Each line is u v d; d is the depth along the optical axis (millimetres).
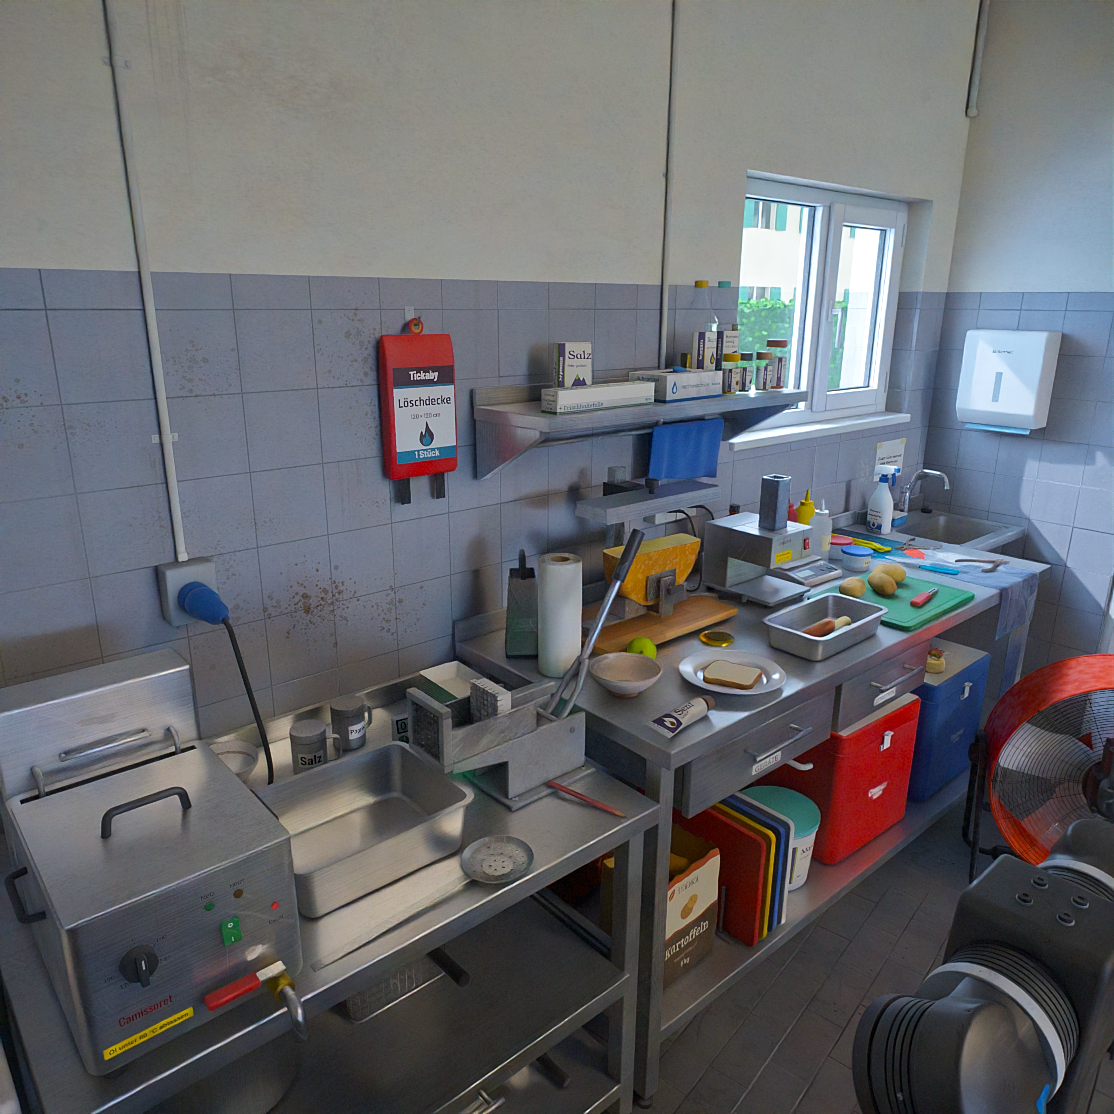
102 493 1486
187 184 1464
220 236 1518
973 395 3166
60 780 1205
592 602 2331
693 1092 1900
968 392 3178
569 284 2065
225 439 1605
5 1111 924
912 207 3146
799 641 1965
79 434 1442
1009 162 3054
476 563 2071
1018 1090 565
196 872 1010
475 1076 1425
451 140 1773
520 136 1880
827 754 2275
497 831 1491
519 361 2018
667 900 1718
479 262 1884
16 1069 1614
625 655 1852
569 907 1825
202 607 1492
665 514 2422
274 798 1443
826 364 2982
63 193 1350
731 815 2056
